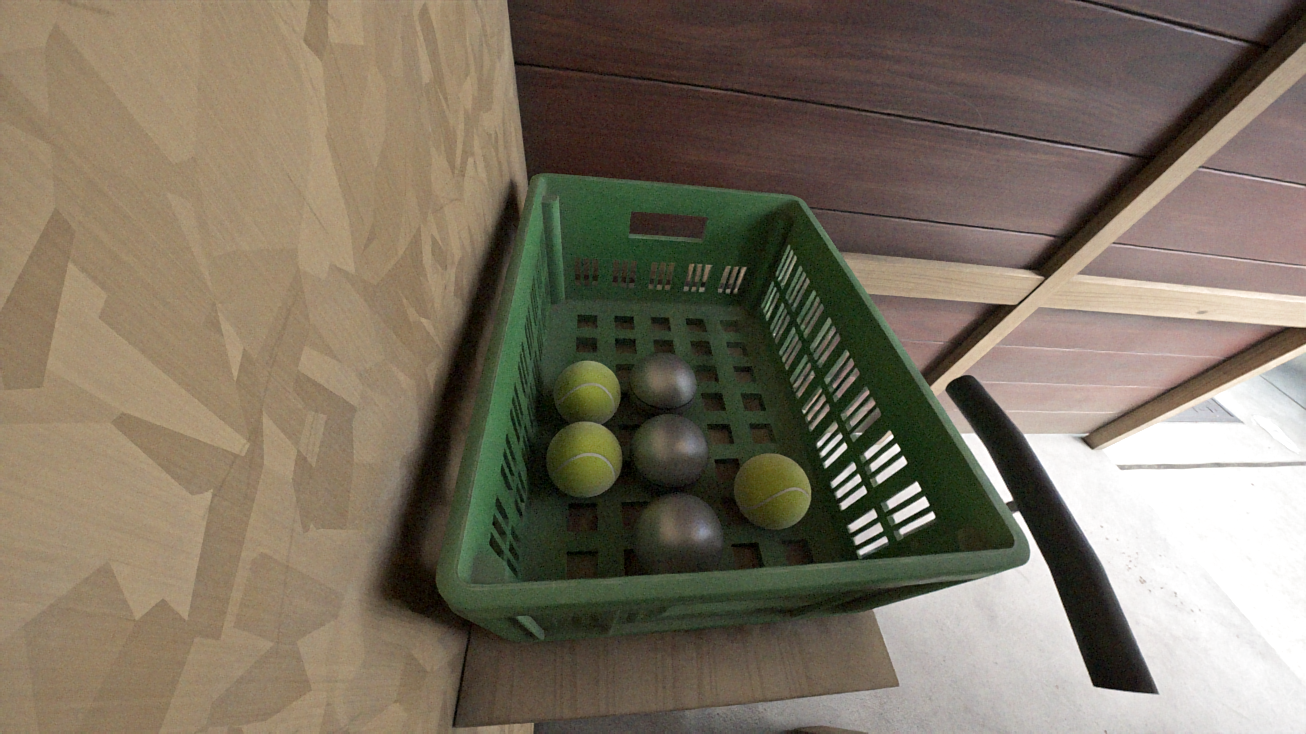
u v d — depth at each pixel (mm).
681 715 651
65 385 64
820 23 373
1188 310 710
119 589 72
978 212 547
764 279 491
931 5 366
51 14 60
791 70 403
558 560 312
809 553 344
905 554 255
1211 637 837
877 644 311
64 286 63
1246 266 658
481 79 283
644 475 321
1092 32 387
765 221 444
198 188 85
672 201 417
